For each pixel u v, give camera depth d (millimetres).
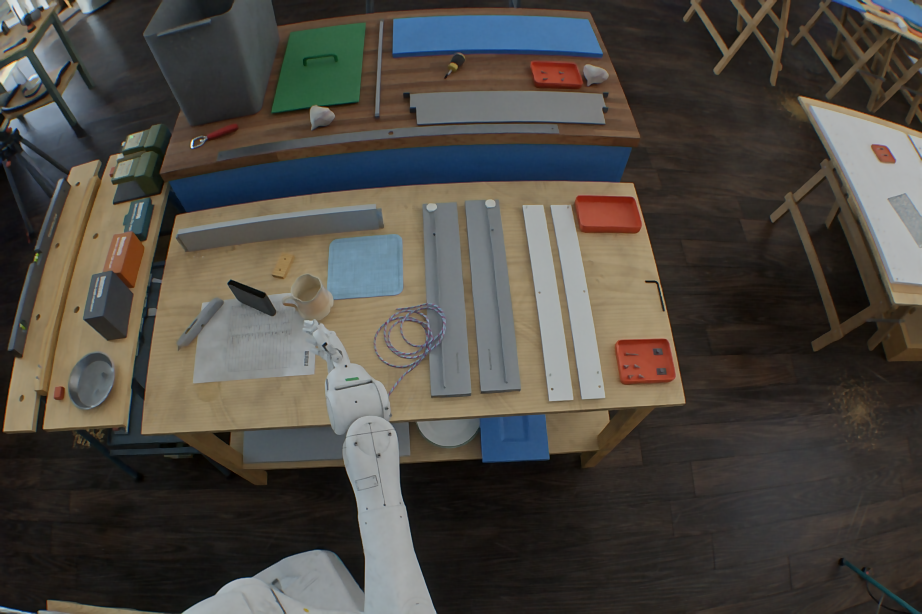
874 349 2140
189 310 1301
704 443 2007
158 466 1971
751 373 2094
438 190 1404
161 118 2552
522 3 2838
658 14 2863
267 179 1400
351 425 930
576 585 1856
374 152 1352
